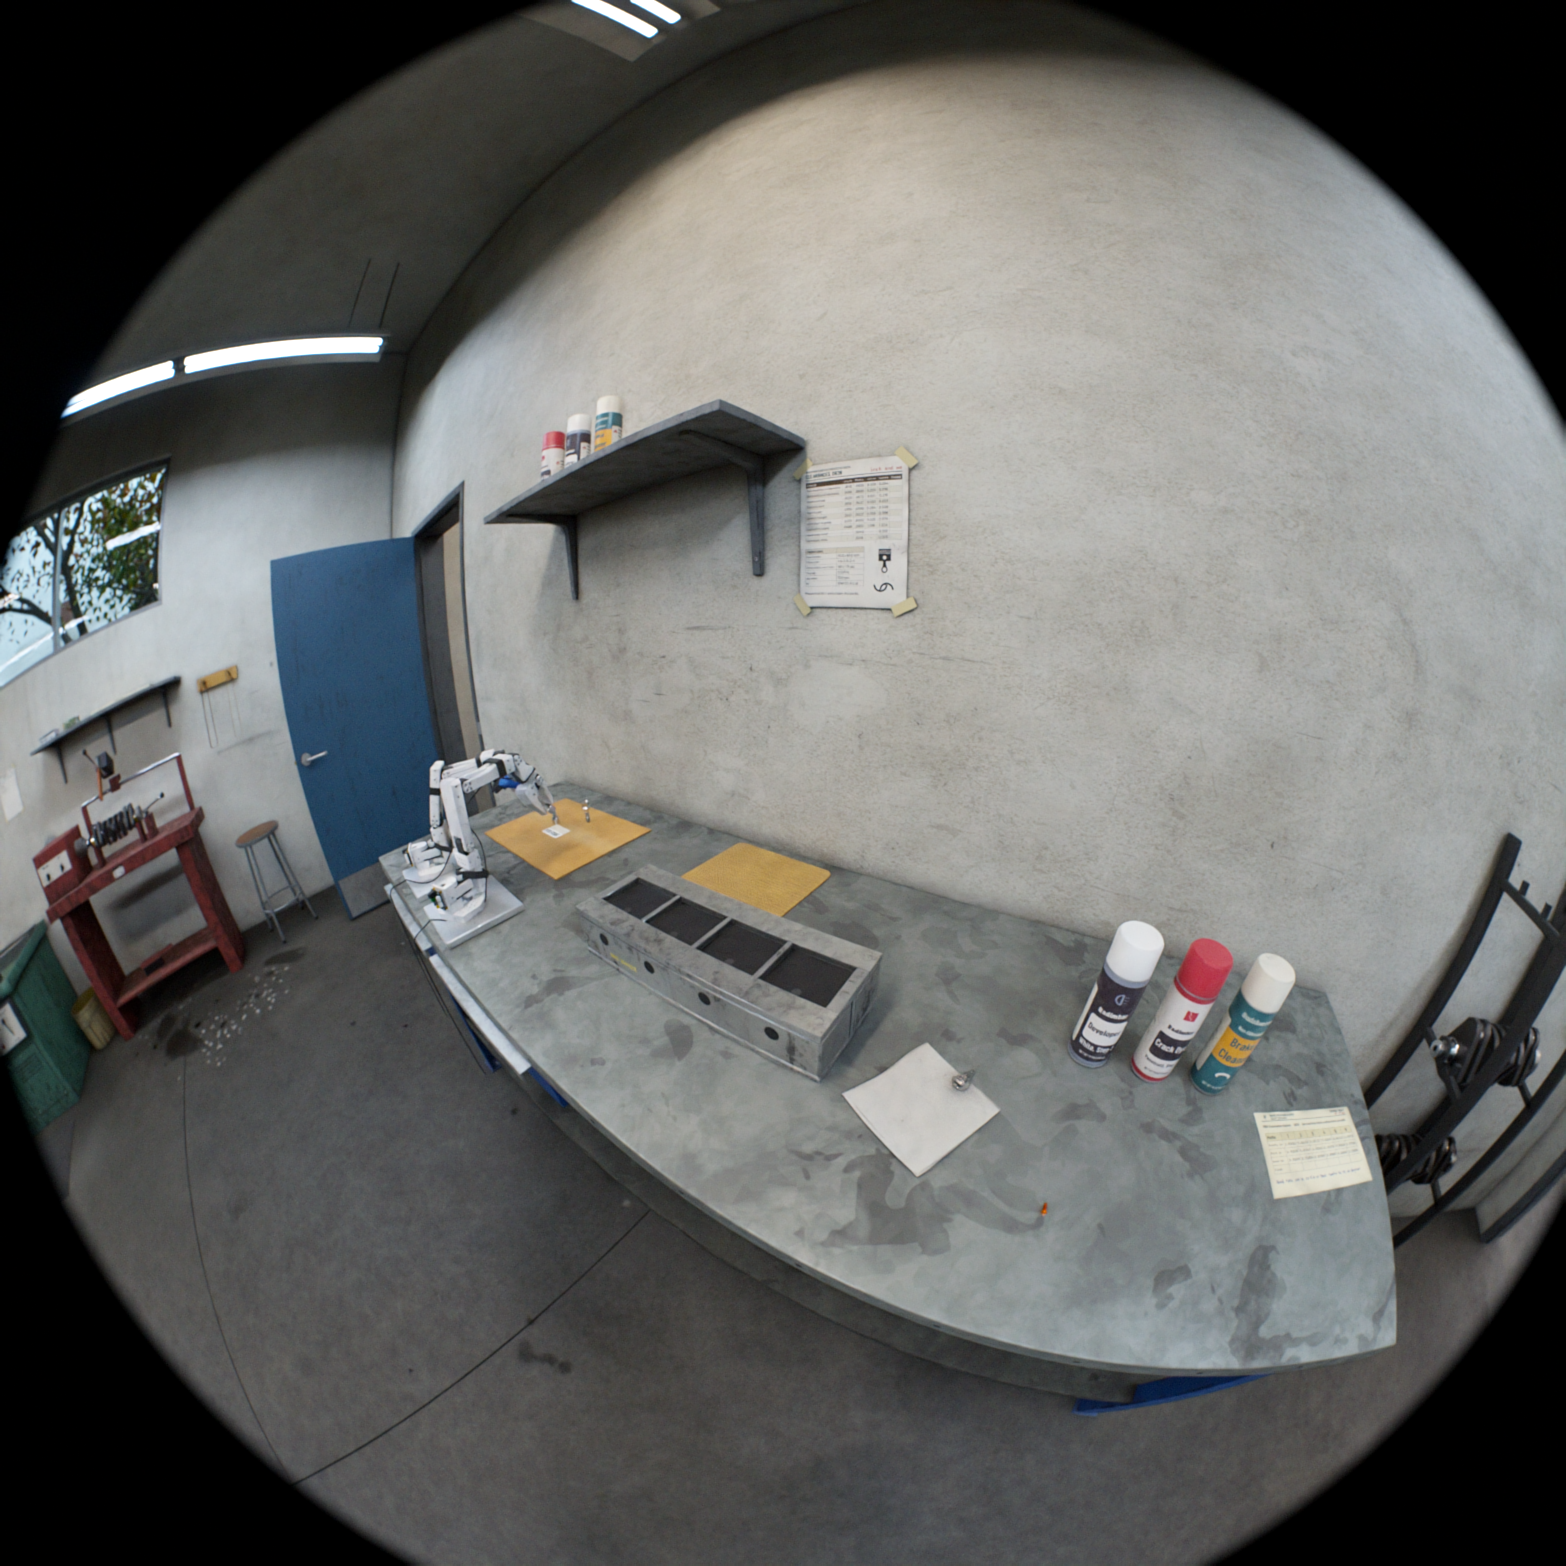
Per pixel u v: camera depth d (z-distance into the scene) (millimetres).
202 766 1264
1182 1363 142
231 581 1170
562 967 709
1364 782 427
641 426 904
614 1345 603
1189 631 549
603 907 715
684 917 721
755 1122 484
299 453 1237
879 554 764
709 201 533
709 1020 611
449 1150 1002
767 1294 795
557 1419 365
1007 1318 252
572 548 1142
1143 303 344
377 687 1930
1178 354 364
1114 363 431
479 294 1015
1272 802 544
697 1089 523
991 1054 568
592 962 728
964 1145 446
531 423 1094
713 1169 423
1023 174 273
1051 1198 366
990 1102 490
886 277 521
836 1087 534
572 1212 936
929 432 636
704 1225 782
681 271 669
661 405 856
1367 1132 254
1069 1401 413
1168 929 707
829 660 893
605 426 793
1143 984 459
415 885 862
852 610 833
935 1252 331
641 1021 621
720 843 1134
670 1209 809
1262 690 508
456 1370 381
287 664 1398
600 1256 831
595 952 736
